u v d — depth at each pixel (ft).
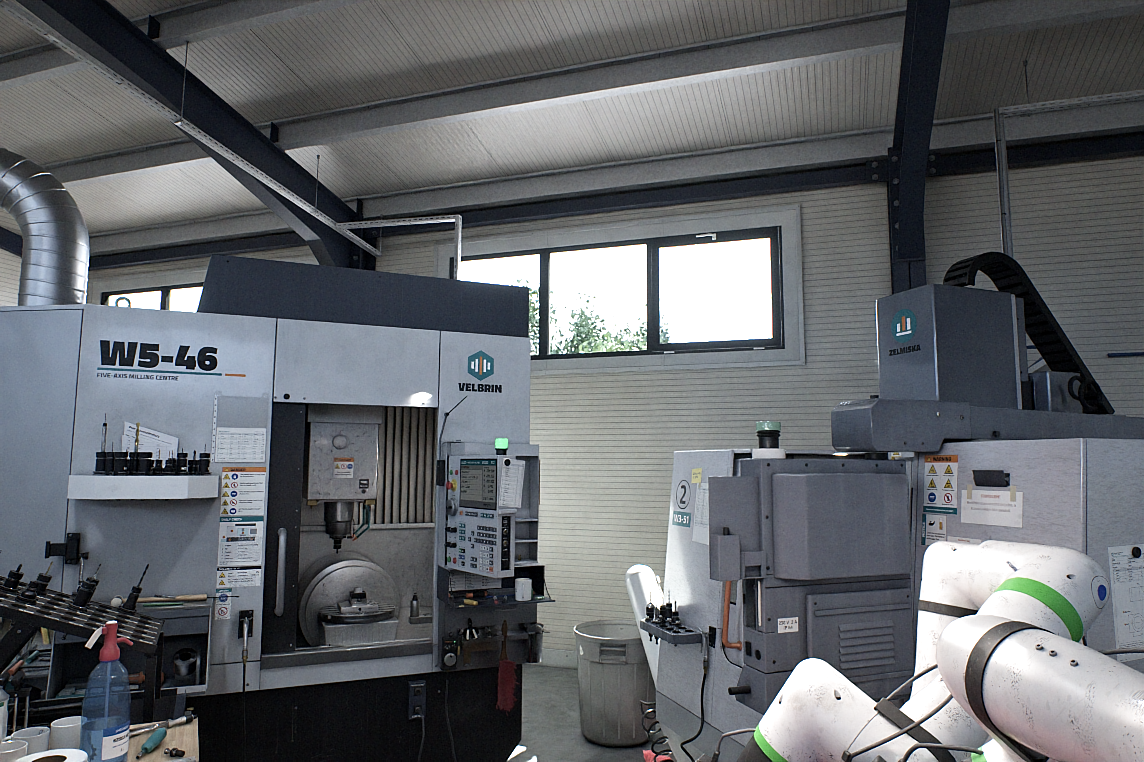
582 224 21.546
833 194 19.298
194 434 10.972
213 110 18.041
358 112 19.361
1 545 10.304
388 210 23.417
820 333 19.040
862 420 7.584
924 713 3.189
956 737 3.105
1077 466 6.397
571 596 20.465
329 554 15.228
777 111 18.261
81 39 14.792
